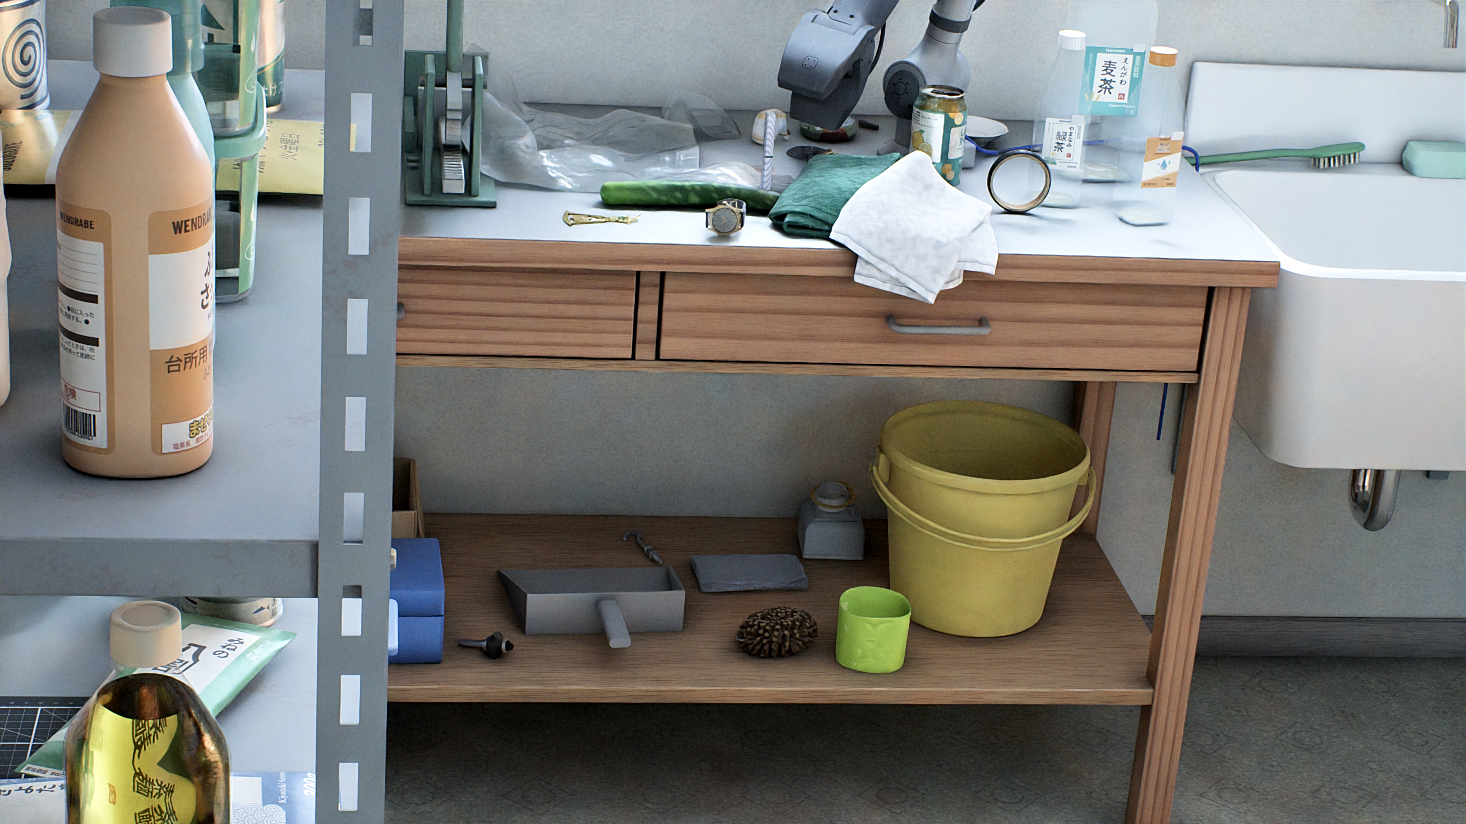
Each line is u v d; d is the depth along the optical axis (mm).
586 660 3248
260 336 1543
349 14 1193
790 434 3667
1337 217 3550
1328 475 3797
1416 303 3182
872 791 3444
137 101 1288
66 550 1280
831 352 3057
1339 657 3905
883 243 2958
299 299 1605
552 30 3407
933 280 2950
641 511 3684
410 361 3002
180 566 1290
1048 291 3061
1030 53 3498
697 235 2978
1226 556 3827
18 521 1290
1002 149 3369
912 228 2962
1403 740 3680
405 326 2980
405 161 3130
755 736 3556
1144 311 3086
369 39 3382
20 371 1467
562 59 3423
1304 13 3524
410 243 2907
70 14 3323
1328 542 3839
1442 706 3784
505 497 3650
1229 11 3510
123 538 1282
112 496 1324
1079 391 3652
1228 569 3836
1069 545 3668
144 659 1408
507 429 3612
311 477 1363
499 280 2973
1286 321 3196
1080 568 3600
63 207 1297
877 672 3271
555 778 3416
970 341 3073
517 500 3654
